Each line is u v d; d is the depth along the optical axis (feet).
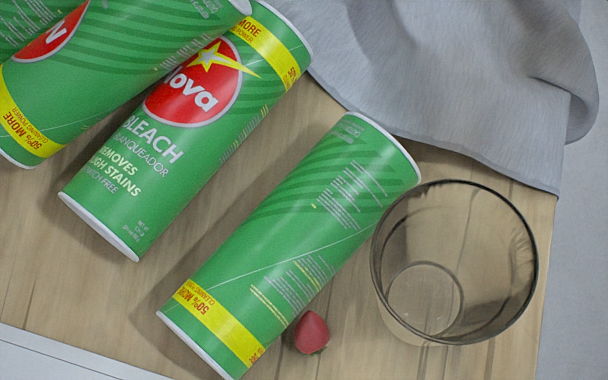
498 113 2.294
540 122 2.366
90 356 2.296
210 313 2.109
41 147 2.252
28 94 2.188
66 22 2.196
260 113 2.300
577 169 5.774
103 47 2.149
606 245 5.670
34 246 2.359
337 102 2.449
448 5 2.328
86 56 2.157
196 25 2.143
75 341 2.307
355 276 2.349
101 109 2.231
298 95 2.453
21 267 2.346
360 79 2.456
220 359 2.106
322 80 2.449
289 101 2.449
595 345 5.537
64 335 2.310
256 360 2.200
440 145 2.275
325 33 2.487
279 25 2.265
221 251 2.185
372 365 2.301
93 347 2.304
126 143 2.204
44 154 2.280
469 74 2.248
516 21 2.388
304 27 2.490
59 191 2.390
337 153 2.203
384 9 2.494
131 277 2.343
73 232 2.367
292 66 2.300
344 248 2.196
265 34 2.258
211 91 2.224
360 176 2.183
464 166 2.414
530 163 2.371
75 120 2.226
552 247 5.665
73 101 2.192
